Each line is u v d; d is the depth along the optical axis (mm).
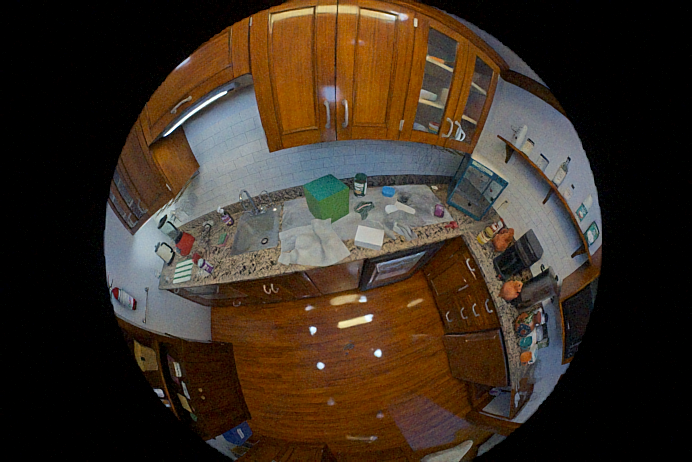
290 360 1115
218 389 486
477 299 839
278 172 849
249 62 129
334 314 1431
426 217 987
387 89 349
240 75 157
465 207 998
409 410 784
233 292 908
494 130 670
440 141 570
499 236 780
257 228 1019
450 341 1082
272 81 234
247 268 728
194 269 673
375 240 796
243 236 909
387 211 934
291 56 174
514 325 504
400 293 1572
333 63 234
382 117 457
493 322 651
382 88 345
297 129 429
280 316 1371
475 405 543
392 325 1374
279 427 555
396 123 480
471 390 703
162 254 550
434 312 1434
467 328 919
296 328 1318
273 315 1368
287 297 1266
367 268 946
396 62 239
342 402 884
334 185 792
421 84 317
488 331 655
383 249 832
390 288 1605
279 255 787
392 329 1350
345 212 934
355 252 816
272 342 1198
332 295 1545
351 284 1324
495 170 640
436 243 933
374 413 798
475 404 554
